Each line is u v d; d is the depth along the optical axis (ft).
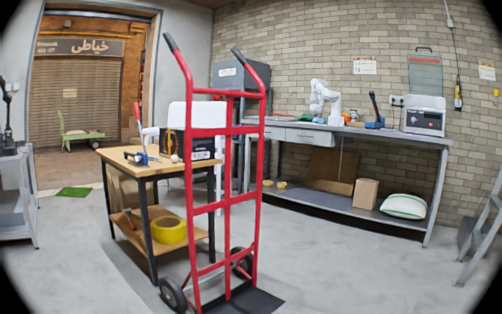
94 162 12.965
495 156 4.523
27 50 5.390
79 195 7.446
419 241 5.173
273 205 8.264
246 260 4.134
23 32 5.002
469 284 2.839
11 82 5.147
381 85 7.025
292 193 7.899
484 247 2.687
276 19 9.314
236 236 6.001
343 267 4.543
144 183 3.461
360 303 3.333
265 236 6.054
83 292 2.996
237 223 6.772
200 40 11.394
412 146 6.545
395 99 6.658
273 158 10.100
